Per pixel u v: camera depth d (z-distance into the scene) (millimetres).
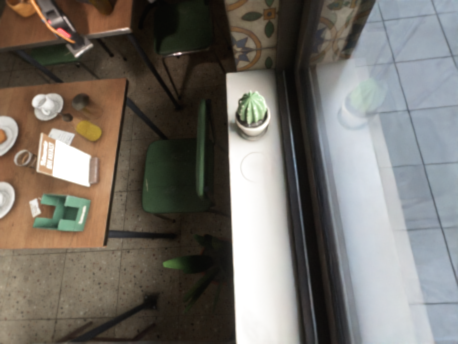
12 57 2130
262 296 545
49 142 715
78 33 1087
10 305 1521
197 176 759
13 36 1128
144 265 1499
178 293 1431
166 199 1130
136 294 1456
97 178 863
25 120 982
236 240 586
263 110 561
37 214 858
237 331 531
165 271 1474
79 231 823
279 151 637
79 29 1093
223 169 1618
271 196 606
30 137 955
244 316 538
